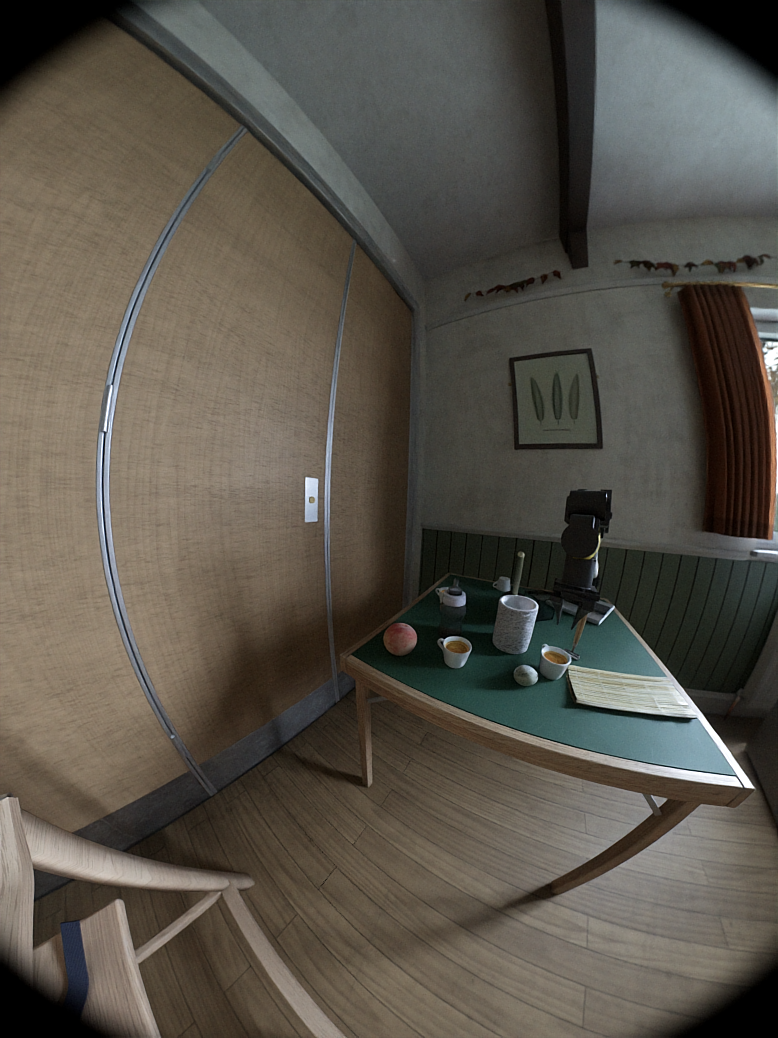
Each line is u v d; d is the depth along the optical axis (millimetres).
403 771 555
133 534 293
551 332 813
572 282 672
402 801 442
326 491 756
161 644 329
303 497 678
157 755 256
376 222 654
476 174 404
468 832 327
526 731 225
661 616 618
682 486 561
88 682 185
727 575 427
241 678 496
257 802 370
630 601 716
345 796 449
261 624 565
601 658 344
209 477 427
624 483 728
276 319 478
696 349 390
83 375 168
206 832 231
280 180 280
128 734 220
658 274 396
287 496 626
